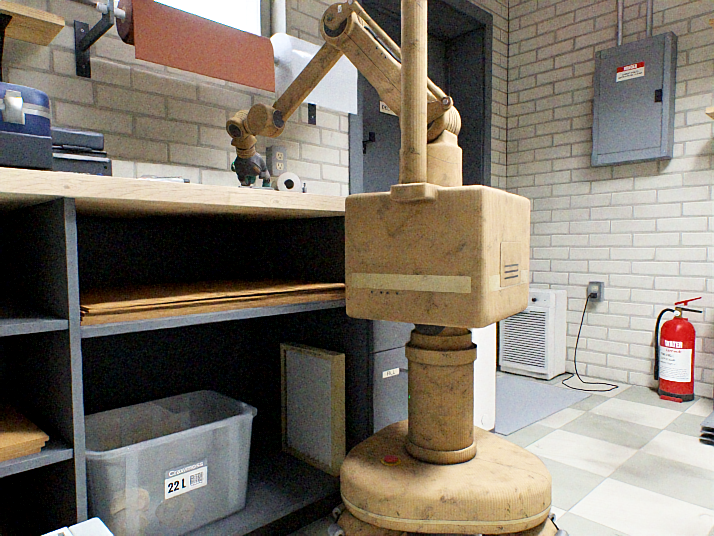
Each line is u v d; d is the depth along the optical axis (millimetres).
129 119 1614
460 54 3088
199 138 1784
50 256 987
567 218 2963
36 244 1065
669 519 1411
